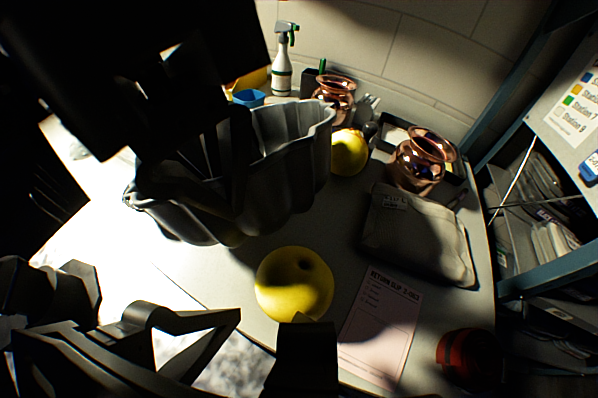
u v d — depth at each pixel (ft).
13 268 0.488
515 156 1.482
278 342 0.169
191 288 0.761
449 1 0.957
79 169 1.091
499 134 1.459
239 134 0.248
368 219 0.992
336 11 1.431
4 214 3.106
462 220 1.160
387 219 0.978
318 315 0.569
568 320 0.698
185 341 0.899
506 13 0.778
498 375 0.462
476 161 1.797
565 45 0.629
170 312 0.236
